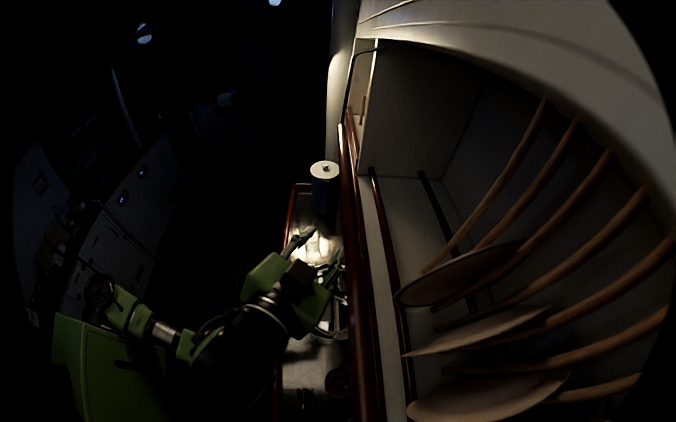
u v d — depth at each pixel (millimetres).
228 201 2066
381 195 425
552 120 153
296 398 423
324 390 452
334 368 505
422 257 332
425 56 253
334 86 681
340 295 664
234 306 1348
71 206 503
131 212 1111
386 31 190
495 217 294
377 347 228
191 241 1666
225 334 123
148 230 1344
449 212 412
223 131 2476
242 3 904
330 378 453
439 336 152
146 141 1303
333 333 580
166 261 1463
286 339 161
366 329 136
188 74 2116
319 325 597
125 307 203
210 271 1504
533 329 92
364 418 89
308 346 546
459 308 271
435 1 78
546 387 54
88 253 586
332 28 515
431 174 470
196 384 484
